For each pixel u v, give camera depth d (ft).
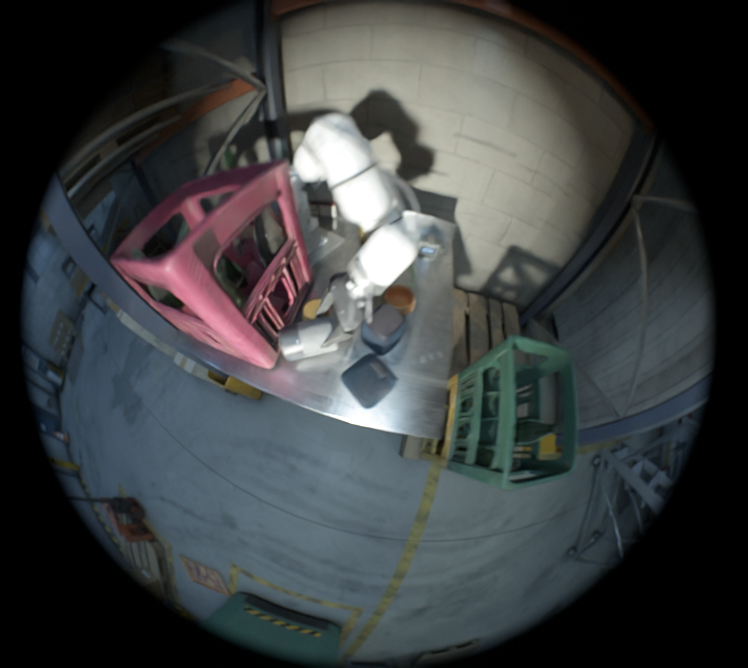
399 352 1.571
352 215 0.876
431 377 1.473
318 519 2.523
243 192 0.692
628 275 1.649
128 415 2.686
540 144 1.495
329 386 1.419
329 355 1.540
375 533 2.408
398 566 1.915
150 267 0.450
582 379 2.878
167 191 3.483
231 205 0.659
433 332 1.669
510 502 2.498
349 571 1.830
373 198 0.802
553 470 1.001
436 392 1.414
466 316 4.813
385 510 2.692
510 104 1.187
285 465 3.061
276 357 1.443
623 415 0.949
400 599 1.271
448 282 1.964
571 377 1.293
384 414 1.330
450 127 1.949
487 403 2.022
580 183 1.564
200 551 1.280
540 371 1.811
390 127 2.210
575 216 2.122
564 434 1.126
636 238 1.210
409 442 3.022
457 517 2.508
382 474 3.089
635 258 1.361
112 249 6.469
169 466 2.418
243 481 2.739
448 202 3.160
